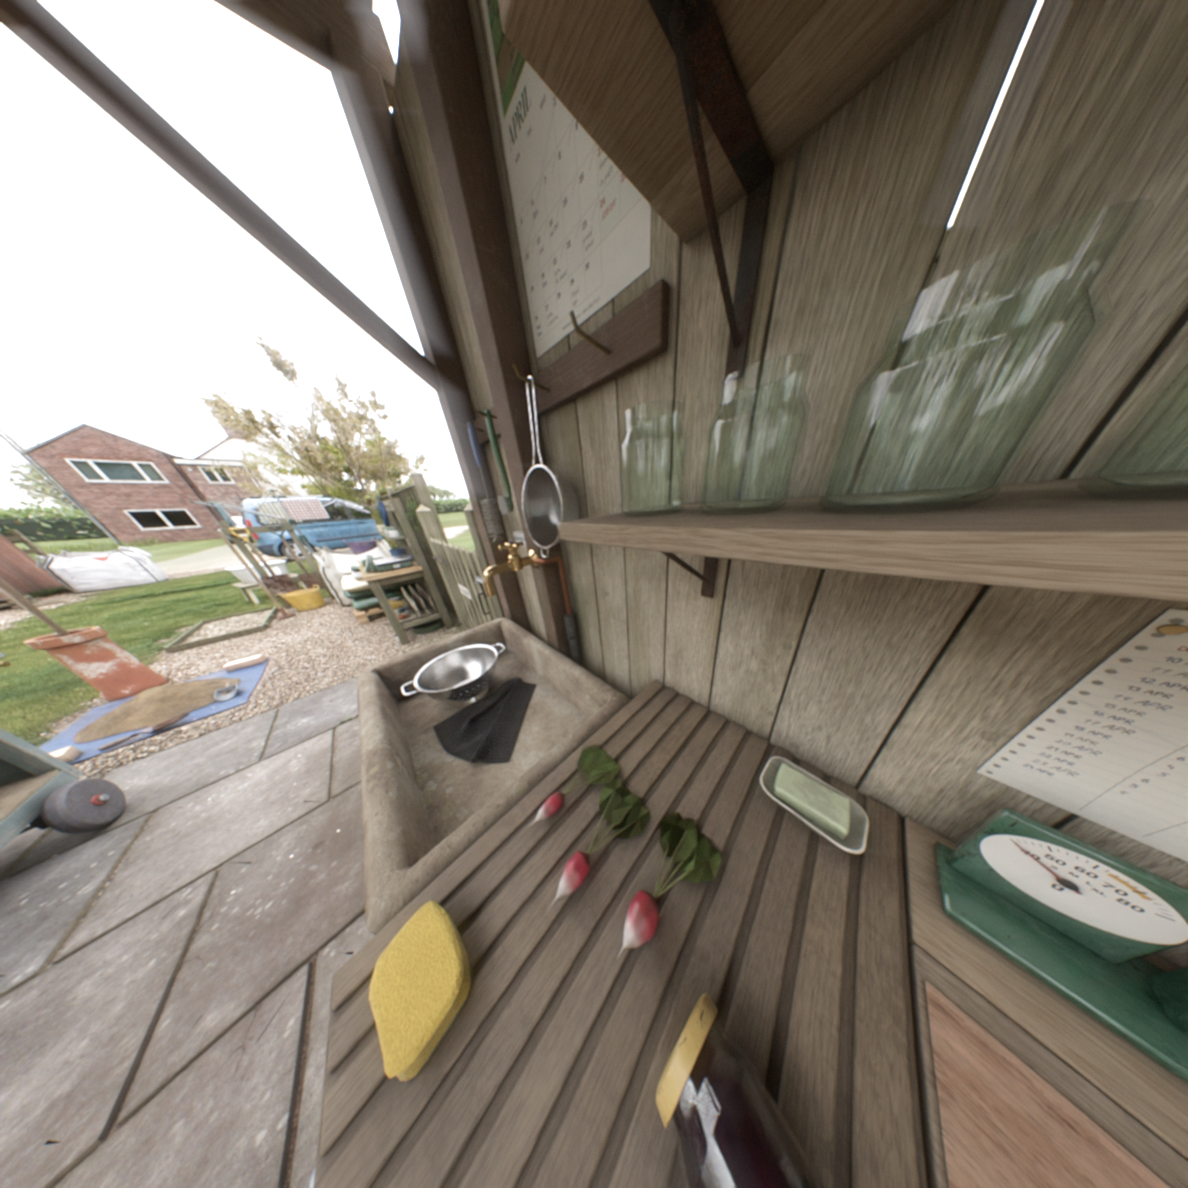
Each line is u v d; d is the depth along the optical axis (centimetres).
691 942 27.9
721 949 27.0
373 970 28.2
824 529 12.7
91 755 174.0
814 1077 21.8
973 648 26.7
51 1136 70.7
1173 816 23.3
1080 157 17.8
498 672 96.0
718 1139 17.1
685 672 56.2
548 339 50.4
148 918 101.4
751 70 19.8
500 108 42.0
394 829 40.5
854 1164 19.6
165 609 441.4
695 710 54.2
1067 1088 21.7
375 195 62.6
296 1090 70.4
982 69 18.9
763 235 26.8
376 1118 22.0
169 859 117.2
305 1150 63.9
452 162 43.1
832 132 23.0
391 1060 22.1
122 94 44.8
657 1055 22.8
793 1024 23.6
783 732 44.7
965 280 20.9
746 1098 18.1
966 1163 19.6
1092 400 19.4
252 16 51.1
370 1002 24.7
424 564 263.5
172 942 95.0
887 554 11.4
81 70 43.1
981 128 19.3
